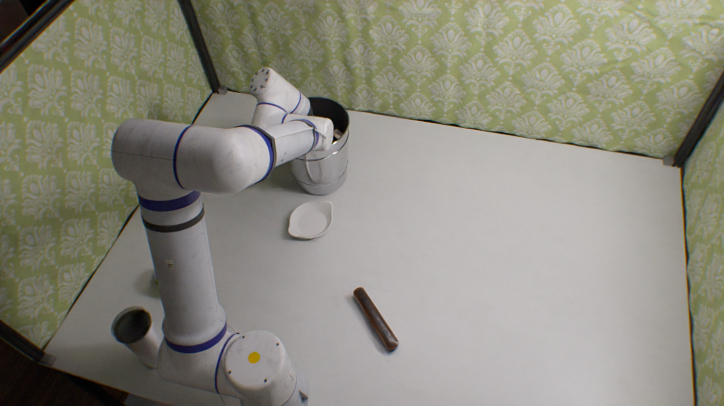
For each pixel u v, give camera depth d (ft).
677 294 5.498
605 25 5.478
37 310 5.457
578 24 5.552
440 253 5.997
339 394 5.144
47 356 5.500
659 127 6.254
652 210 6.130
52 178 5.329
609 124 6.415
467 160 6.779
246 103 7.722
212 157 3.414
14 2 8.679
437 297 5.678
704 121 5.869
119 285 6.051
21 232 5.112
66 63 5.245
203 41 7.232
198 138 3.475
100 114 5.824
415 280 5.817
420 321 5.530
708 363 4.800
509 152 6.807
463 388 5.092
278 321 5.646
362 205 6.476
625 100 6.078
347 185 6.678
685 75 5.649
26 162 5.003
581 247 5.910
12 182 4.908
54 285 5.644
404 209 6.395
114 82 5.910
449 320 5.513
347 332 5.516
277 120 5.326
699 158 5.941
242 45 7.159
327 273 5.949
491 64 6.232
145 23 6.229
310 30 6.641
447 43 6.196
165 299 4.201
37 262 5.366
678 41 5.388
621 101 6.111
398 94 7.025
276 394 4.532
